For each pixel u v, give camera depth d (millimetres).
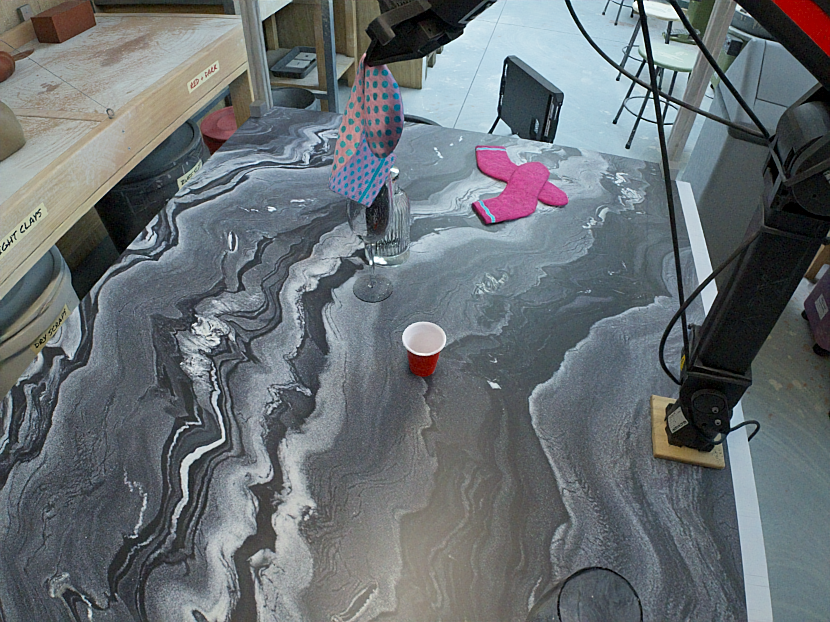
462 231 865
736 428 609
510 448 603
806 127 336
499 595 493
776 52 1365
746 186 1539
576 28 3801
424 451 597
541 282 790
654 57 2260
